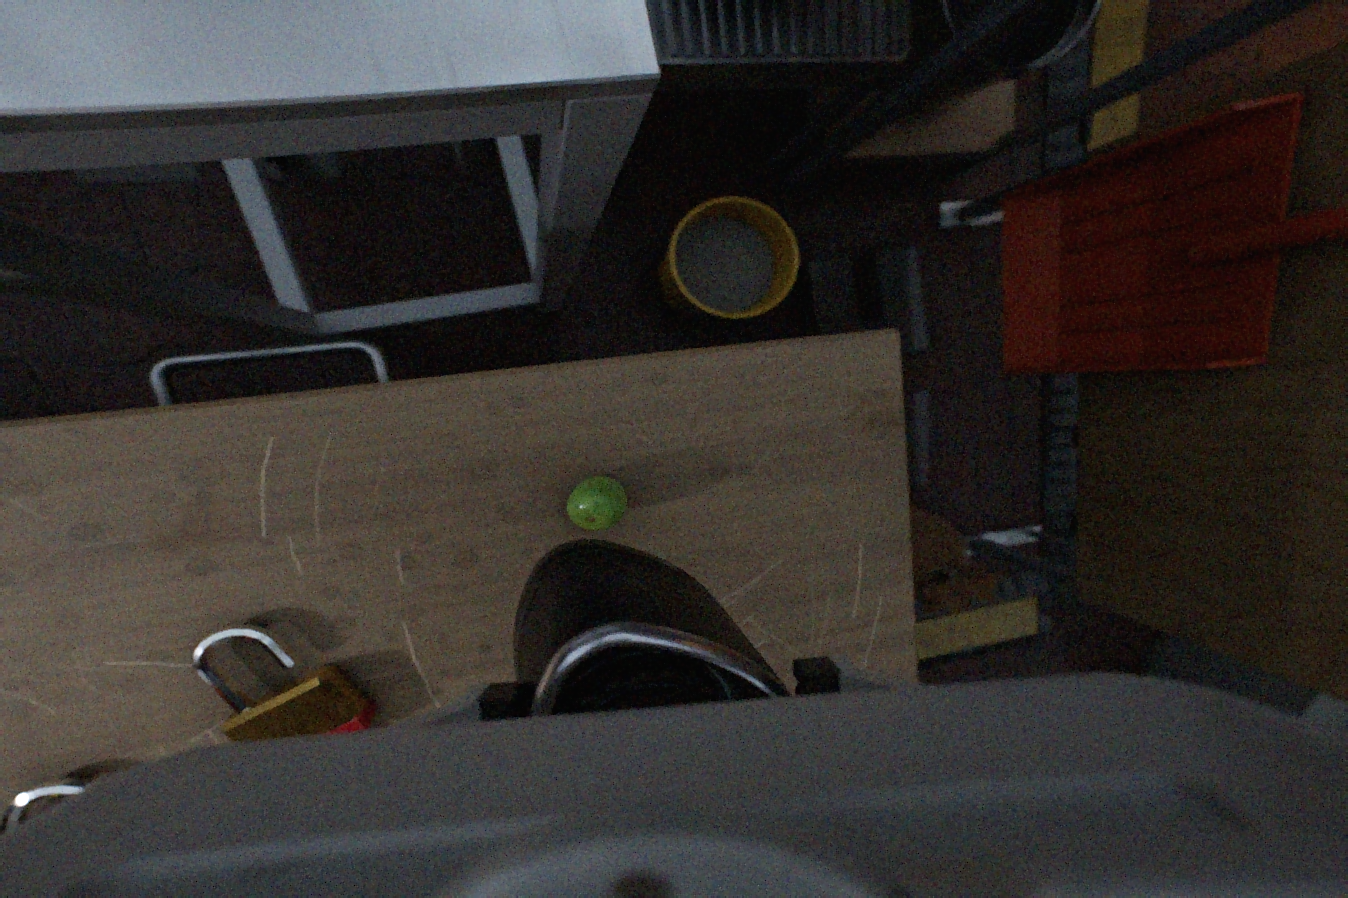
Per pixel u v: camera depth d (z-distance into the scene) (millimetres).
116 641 250
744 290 1036
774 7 706
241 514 250
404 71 218
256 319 642
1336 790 72
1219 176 756
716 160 1105
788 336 1208
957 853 71
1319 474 743
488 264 1054
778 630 321
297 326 757
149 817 90
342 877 75
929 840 73
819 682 150
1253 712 91
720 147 1102
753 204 940
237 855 80
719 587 308
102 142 225
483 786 90
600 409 276
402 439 259
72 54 198
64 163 237
